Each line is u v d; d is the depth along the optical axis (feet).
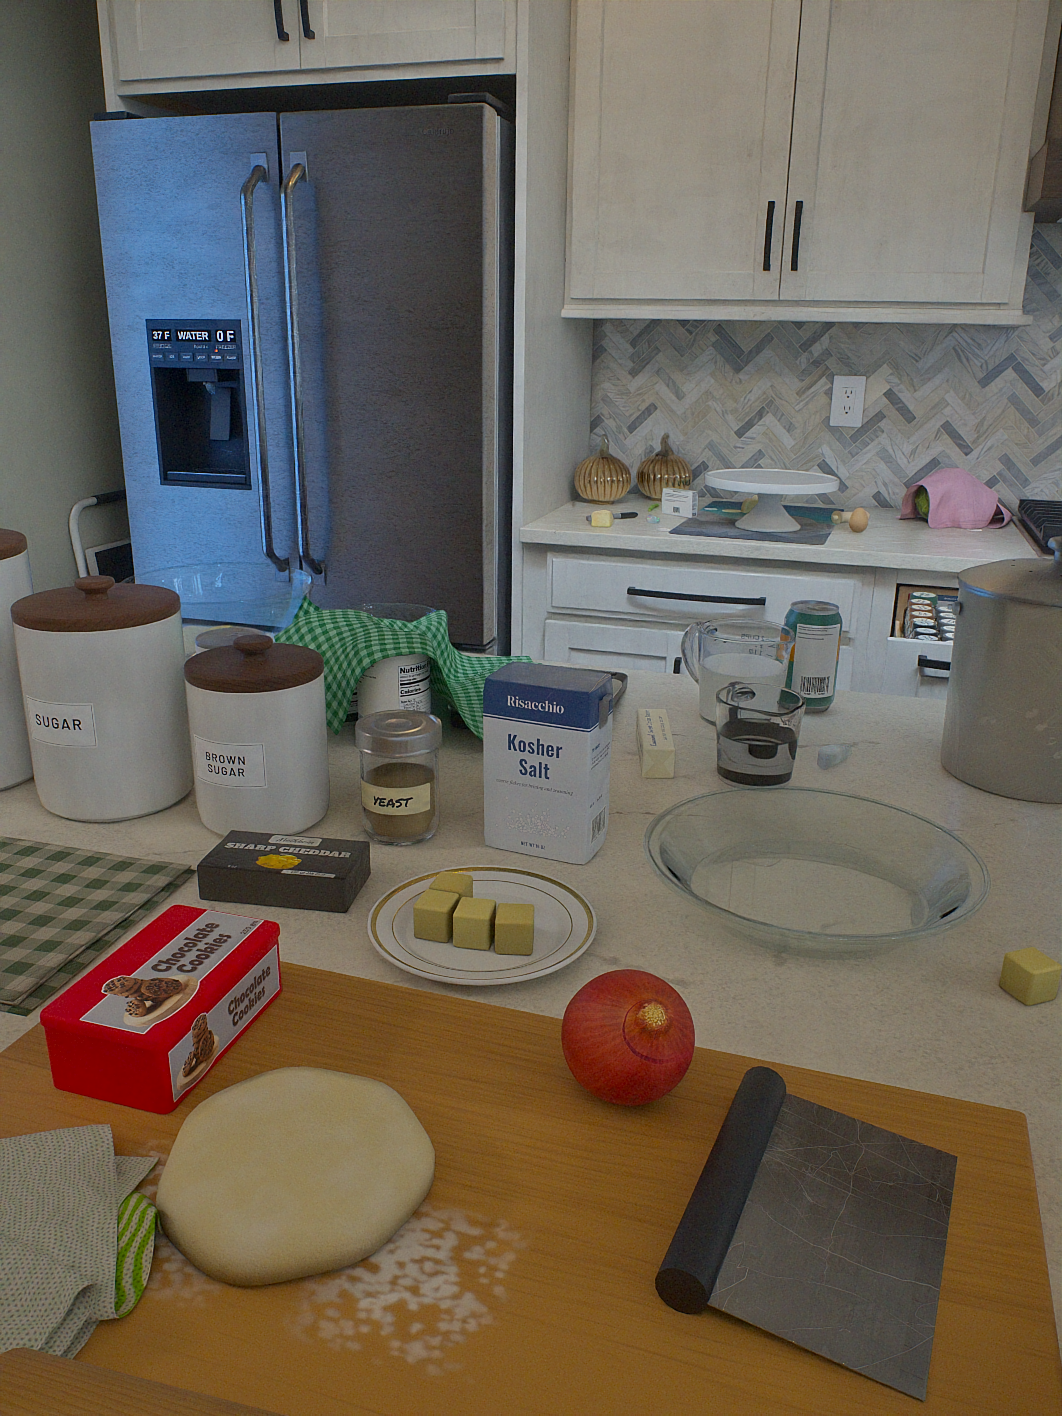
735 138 7.804
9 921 2.577
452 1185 1.742
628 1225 1.668
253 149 7.412
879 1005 2.340
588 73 7.920
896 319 7.836
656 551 7.790
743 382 9.268
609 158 8.086
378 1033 2.119
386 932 2.509
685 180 7.984
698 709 4.185
